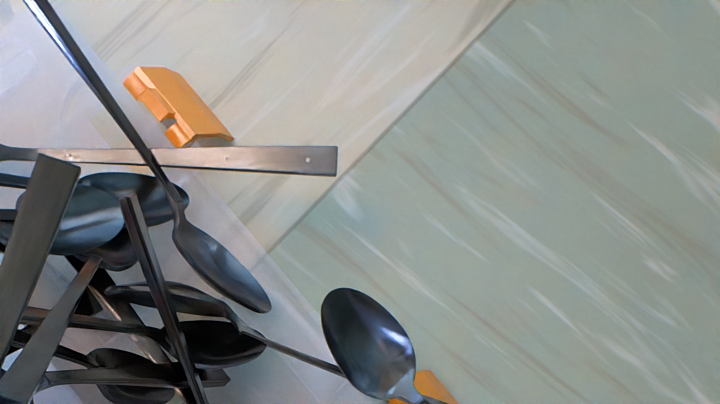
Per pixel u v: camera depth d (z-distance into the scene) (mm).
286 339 633
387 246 643
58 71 657
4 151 612
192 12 664
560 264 642
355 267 640
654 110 658
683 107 659
